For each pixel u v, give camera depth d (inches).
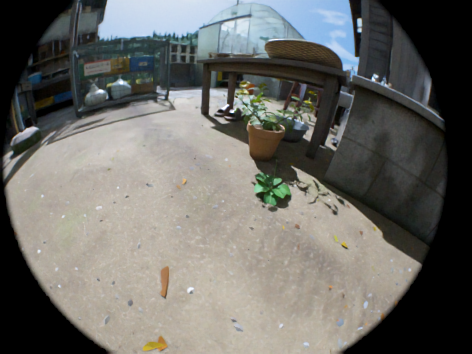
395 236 10.51
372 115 12.94
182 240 11.83
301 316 6.28
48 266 5.16
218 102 70.48
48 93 63.79
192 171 20.77
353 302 6.01
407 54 27.88
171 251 10.75
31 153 18.78
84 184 15.26
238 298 7.95
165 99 72.36
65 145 23.95
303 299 7.47
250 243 12.17
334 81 19.32
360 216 14.51
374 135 13.46
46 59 45.19
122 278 7.69
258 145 23.18
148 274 8.61
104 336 3.23
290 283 8.80
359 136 15.15
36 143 23.60
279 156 26.98
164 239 11.61
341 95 58.75
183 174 19.99
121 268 8.36
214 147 27.71
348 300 6.34
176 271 9.32
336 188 19.68
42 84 49.09
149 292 7.41
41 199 10.55
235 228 13.51
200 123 39.49
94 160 20.36
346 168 17.73
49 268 5.08
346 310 5.63
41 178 13.55
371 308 4.75
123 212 13.18
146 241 11.07
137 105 60.24
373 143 13.83
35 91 51.70
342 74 16.88
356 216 14.58
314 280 8.72
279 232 13.25
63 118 47.18
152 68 78.07
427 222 7.48
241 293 8.29
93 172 17.71
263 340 5.08
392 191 12.61
